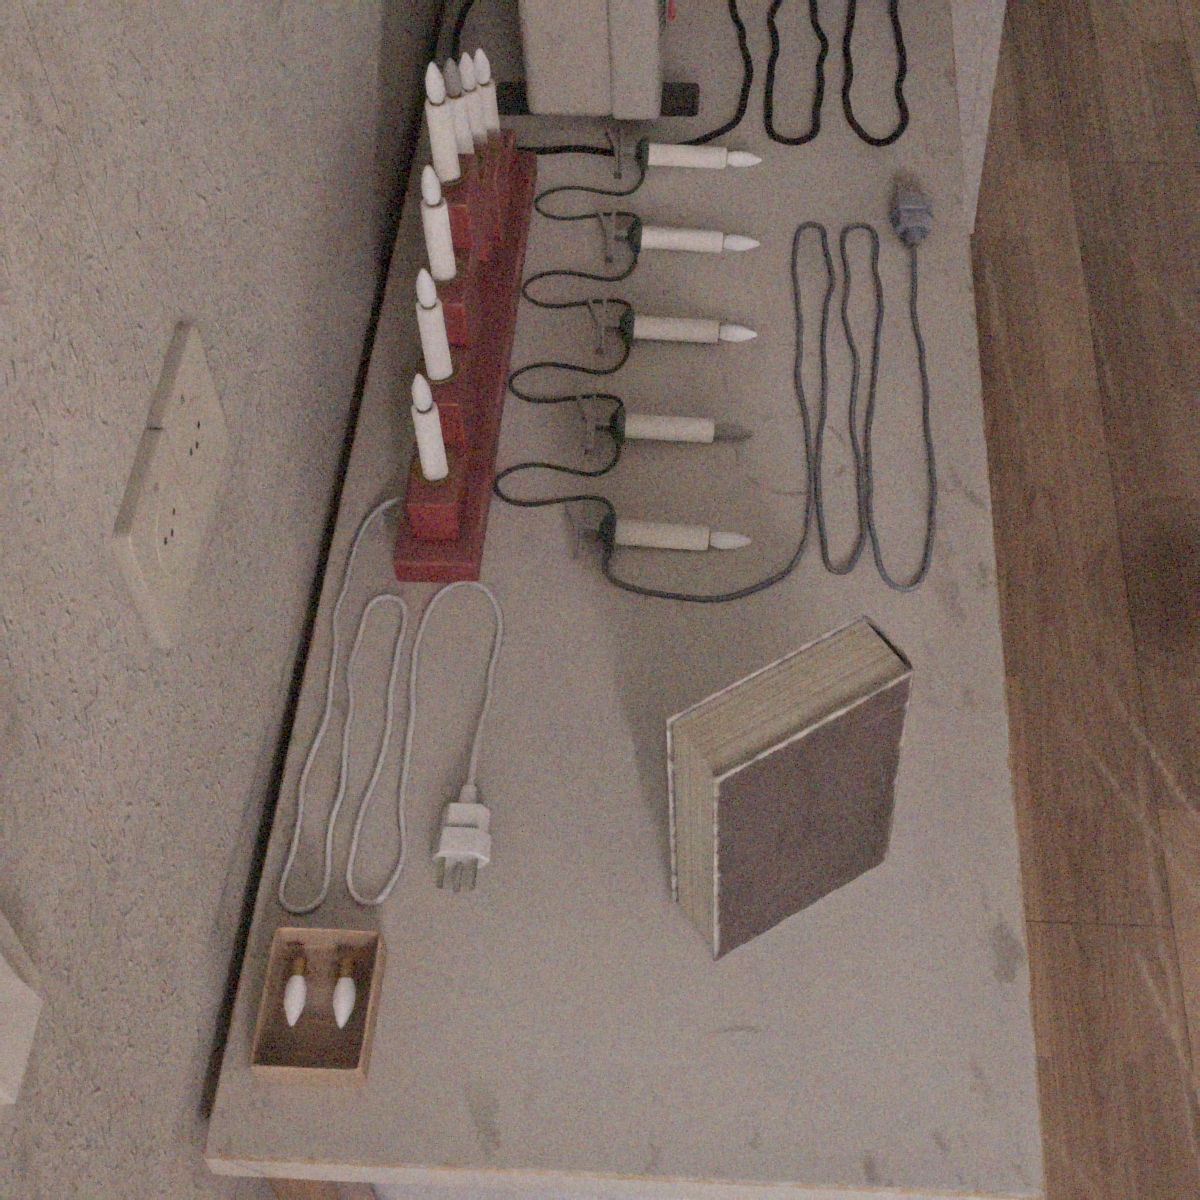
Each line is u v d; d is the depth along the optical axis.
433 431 1.163
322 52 1.241
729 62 1.564
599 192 1.462
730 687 0.926
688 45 1.581
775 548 1.227
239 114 1.048
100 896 0.854
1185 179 2.660
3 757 0.739
